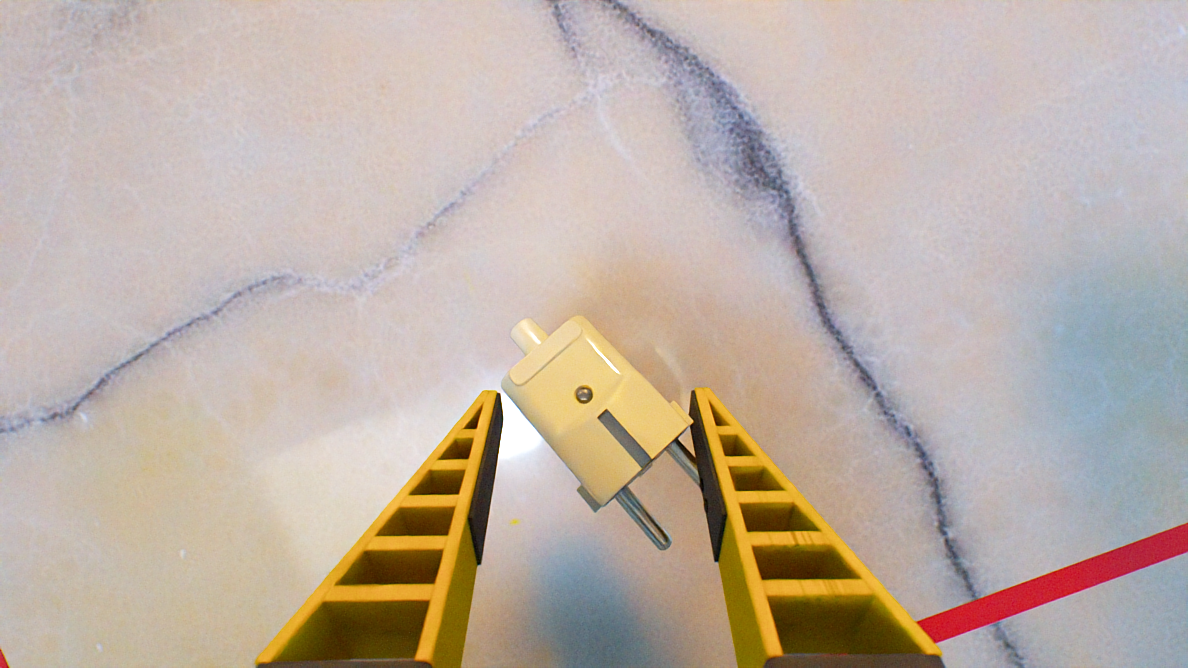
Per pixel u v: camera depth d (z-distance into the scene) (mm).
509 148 242
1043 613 252
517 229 243
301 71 240
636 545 251
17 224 245
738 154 241
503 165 242
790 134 241
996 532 250
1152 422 247
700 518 250
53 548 253
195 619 254
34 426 250
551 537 251
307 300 246
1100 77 238
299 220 244
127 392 249
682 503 250
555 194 243
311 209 243
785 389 247
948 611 252
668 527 251
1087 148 240
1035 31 238
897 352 246
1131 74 238
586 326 160
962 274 244
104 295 246
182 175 243
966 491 249
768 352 246
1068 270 243
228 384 248
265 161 242
